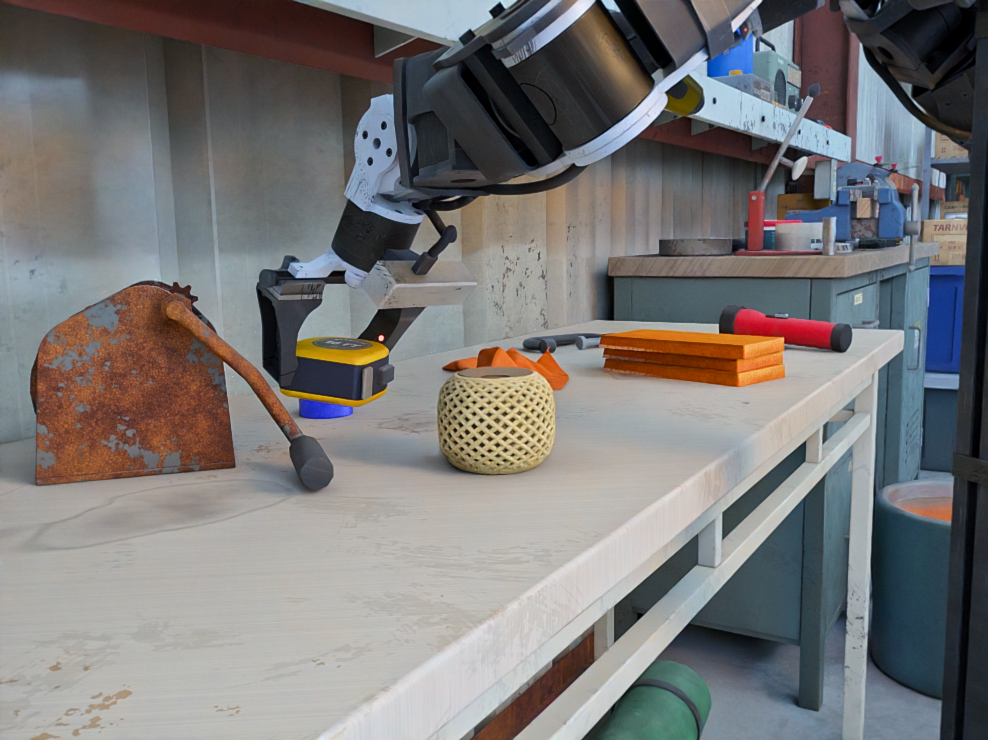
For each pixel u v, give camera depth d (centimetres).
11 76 85.8
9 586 47.0
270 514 58.5
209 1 79.3
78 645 39.9
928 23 71.8
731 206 278.2
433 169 57.0
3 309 86.0
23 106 86.7
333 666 37.5
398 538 53.3
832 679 194.5
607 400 96.1
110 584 47.0
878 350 133.6
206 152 105.6
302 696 35.1
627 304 191.0
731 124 164.5
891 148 537.8
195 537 54.2
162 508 60.3
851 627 161.3
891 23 71.6
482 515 57.4
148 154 98.7
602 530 54.0
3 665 38.2
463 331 160.2
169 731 32.8
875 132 486.1
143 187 98.4
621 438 78.2
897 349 150.5
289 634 40.6
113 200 95.4
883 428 265.5
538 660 54.4
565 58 44.1
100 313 66.2
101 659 38.5
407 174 59.7
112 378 67.0
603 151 46.2
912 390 282.6
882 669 196.6
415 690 36.7
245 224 111.2
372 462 71.5
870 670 198.2
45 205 89.0
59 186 90.1
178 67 103.9
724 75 202.9
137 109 97.2
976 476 60.5
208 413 69.4
